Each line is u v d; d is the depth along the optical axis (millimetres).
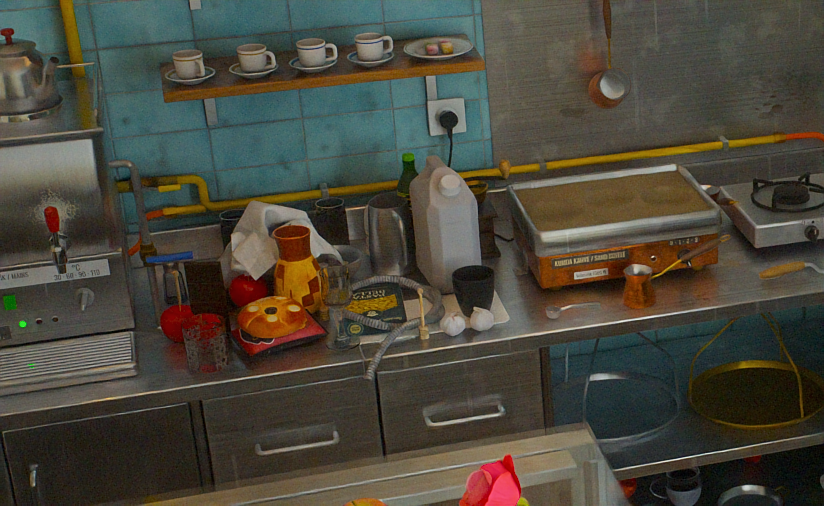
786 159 4397
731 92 4290
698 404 4159
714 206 3881
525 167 4139
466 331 3650
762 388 4234
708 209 3859
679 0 4149
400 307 3659
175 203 3927
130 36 3753
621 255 3828
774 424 4040
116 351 3504
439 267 3760
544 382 3729
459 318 3620
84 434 3398
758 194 4147
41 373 3410
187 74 3639
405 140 4055
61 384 3412
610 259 3823
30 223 3432
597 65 4142
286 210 3821
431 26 3971
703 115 4288
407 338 3619
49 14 3679
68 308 3524
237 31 3826
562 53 4100
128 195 3884
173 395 3421
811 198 4125
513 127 4130
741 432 4044
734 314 3791
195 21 3787
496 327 3668
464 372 3629
